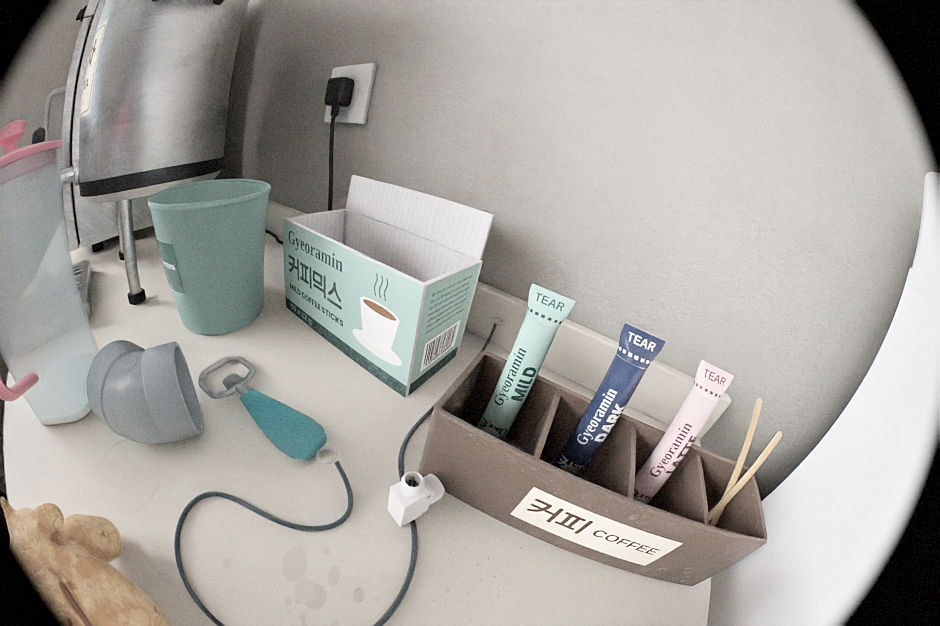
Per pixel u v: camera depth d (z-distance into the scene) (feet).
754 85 0.438
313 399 0.748
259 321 0.969
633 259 0.860
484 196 1.042
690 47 0.506
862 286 0.362
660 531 0.365
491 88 0.880
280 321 1.001
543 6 0.669
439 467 0.567
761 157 0.522
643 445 0.564
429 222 0.947
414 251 1.007
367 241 1.115
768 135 0.479
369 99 1.107
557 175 0.893
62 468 0.214
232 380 0.690
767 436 0.713
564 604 0.384
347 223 1.148
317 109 1.277
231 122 1.744
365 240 1.120
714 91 0.531
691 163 0.664
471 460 0.512
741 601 0.323
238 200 0.688
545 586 0.423
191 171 0.845
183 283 0.696
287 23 1.169
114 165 0.546
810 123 0.354
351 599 0.351
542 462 0.444
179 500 0.376
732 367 0.764
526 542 0.515
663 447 0.496
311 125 1.332
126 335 0.670
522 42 0.762
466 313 0.963
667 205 0.749
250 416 0.635
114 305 0.753
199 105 0.743
